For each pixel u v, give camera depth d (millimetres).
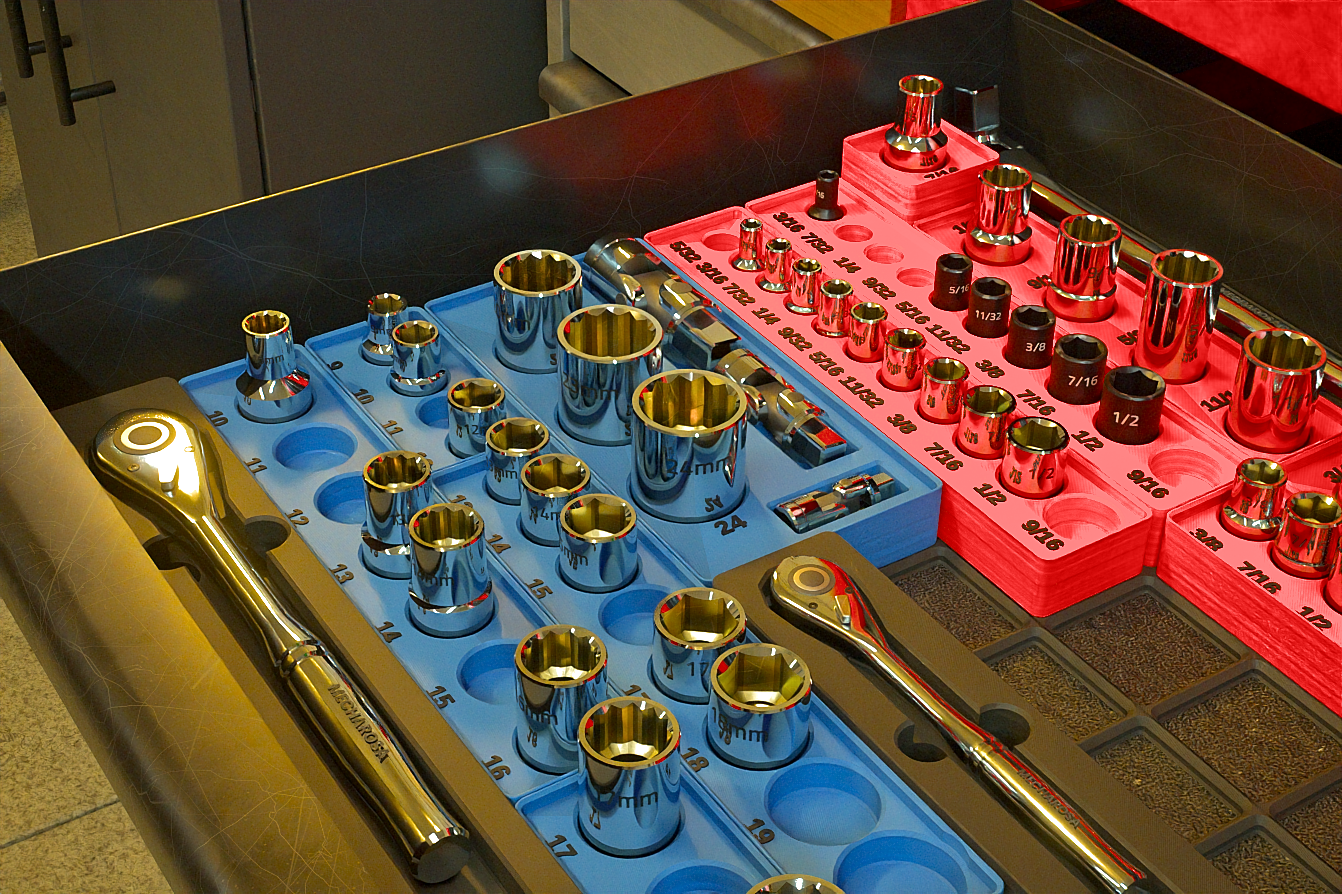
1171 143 719
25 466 500
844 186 731
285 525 563
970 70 775
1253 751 535
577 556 547
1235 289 715
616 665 528
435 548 522
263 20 1280
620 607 555
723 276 685
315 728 497
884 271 690
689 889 478
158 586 463
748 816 485
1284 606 544
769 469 598
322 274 658
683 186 725
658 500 576
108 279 616
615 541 544
